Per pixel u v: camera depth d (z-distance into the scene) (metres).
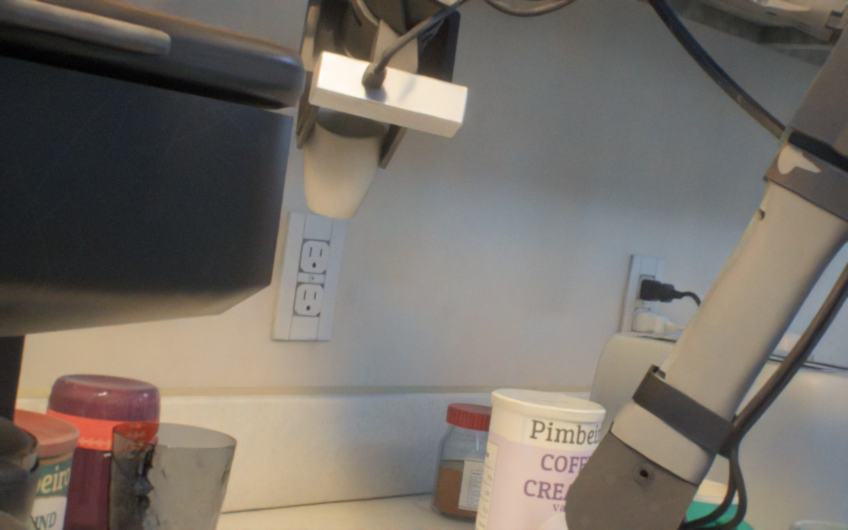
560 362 1.569
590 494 0.804
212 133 0.421
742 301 0.786
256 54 0.429
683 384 0.793
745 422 0.784
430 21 0.822
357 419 1.305
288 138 0.453
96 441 0.973
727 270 0.796
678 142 1.688
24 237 0.382
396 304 1.352
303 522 1.208
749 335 0.786
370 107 0.822
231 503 1.201
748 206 1.834
